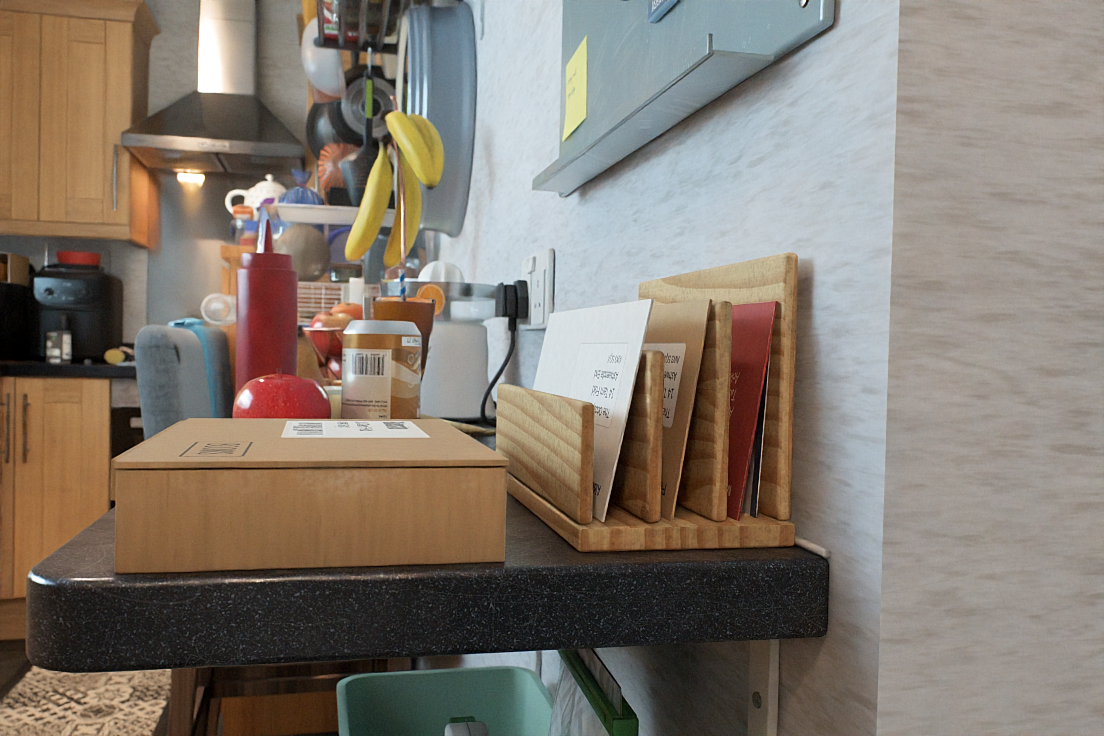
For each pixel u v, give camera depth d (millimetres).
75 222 3342
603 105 809
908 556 406
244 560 392
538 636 412
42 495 3084
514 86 1261
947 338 407
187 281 3724
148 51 3660
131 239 3405
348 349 787
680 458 463
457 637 404
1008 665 419
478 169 1567
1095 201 422
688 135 634
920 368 405
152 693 2673
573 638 416
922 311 404
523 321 1120
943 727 412
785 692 486
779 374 469
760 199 525
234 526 391
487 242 1462
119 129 3363
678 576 426
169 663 379
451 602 403
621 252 778
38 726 2427
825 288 454
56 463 3094
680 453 464
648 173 714
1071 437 423
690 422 491
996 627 417
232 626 384
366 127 2174
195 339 1812
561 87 962
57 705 2568
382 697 962
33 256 3604
